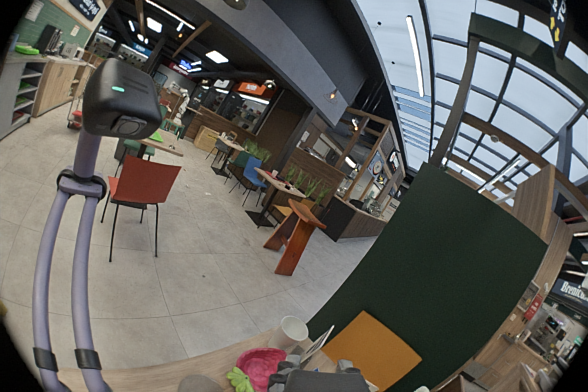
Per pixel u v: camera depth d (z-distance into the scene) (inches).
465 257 21.27
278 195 142.09
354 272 31.86
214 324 38.91
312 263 105.55
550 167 12.89
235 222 100.36
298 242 80.60
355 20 111.85
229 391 8.99
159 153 117.58
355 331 26.89
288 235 93.50
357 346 25.67
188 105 177.26
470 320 17.22
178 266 49.57
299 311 61.79
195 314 38.26
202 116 199.24
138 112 4.71
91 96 3.00
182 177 109.00
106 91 3.33
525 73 43.99
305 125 162.65
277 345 15.13
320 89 152.39
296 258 81.78
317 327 32.66
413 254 26.71
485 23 20.00
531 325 29.07
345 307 30.86
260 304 55.75
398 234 29.07
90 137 4.83
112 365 12.25
